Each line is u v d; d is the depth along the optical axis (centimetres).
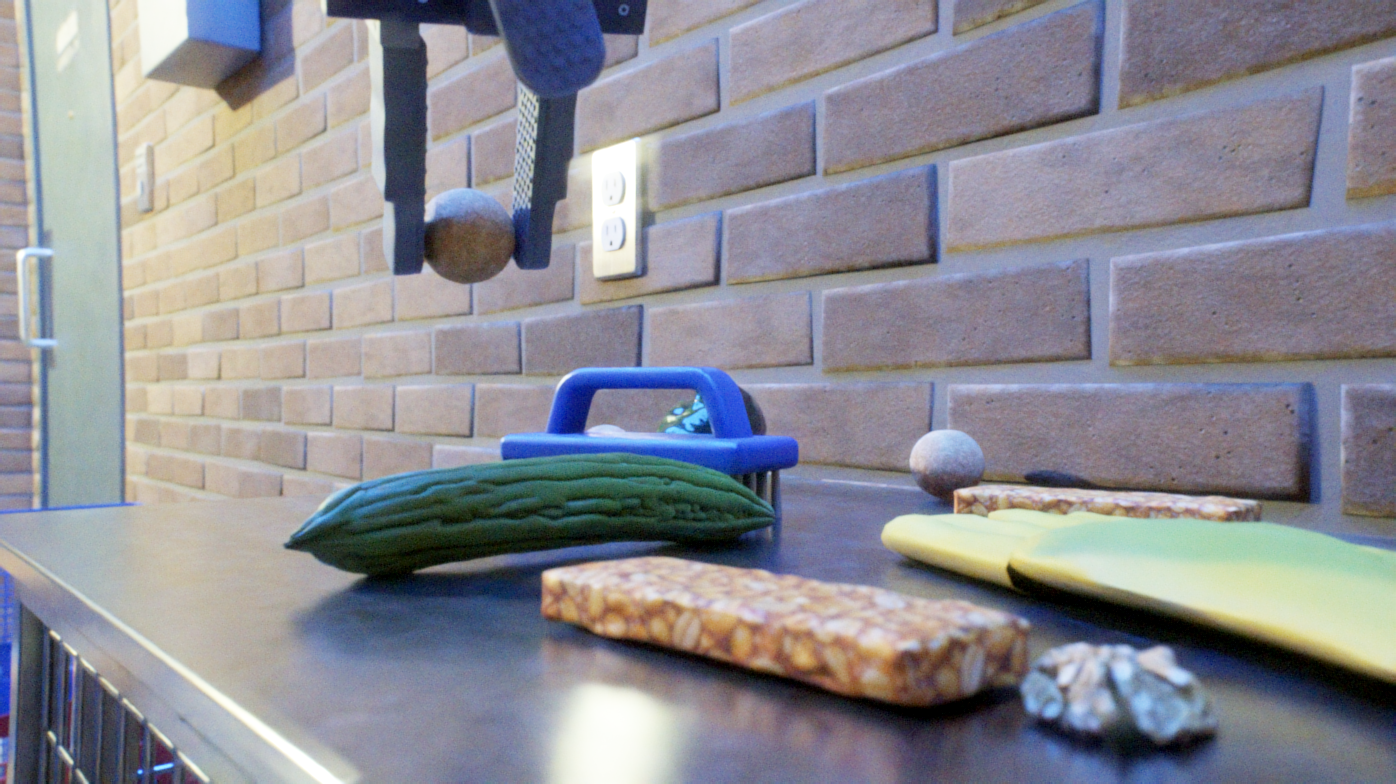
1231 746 20.7
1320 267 51.9
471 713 22.1
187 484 214.4
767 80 81.4
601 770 18.8
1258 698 23.8
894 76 71.6
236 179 188.1
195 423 210.6
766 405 81.7
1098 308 60.5
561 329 105.1
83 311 299.4
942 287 68.6
